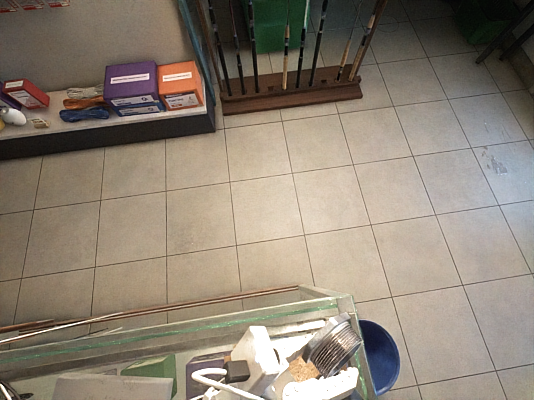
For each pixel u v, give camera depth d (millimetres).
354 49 1793
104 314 1118
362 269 1282
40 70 1239
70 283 1267
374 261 1295
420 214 1379
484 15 1619
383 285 1256
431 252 1309
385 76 1708
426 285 1255
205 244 1330
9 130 1283
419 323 1197
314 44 1812
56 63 1217
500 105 1622
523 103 1626
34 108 1324
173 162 1495
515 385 1112
